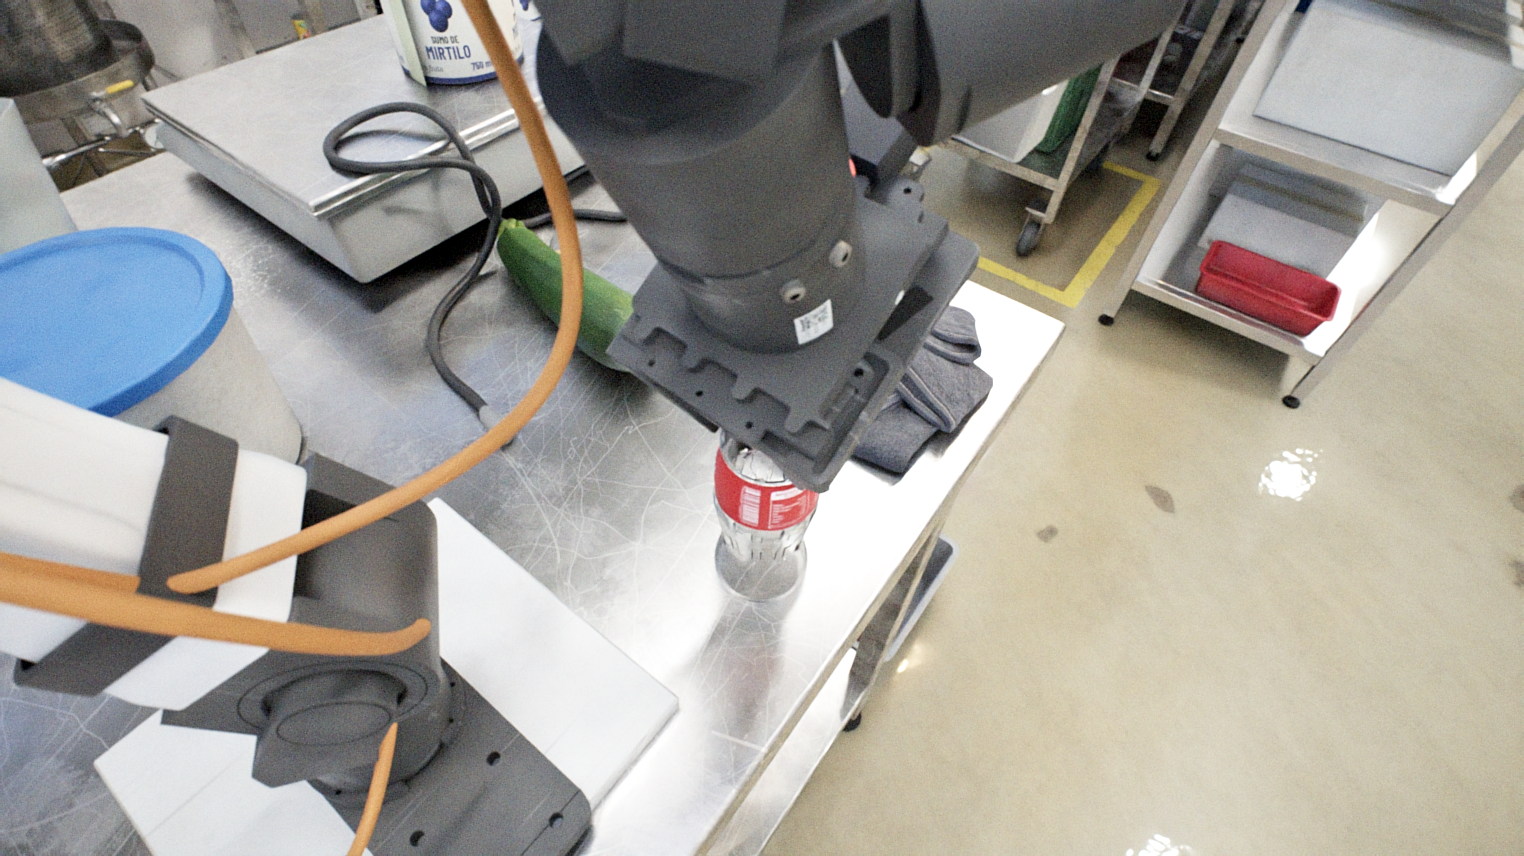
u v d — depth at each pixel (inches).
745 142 4.97
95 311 13.83
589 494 17.19
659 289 9.36
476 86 22.76
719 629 15.11
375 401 18.80
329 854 11.76
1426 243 54.89
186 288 14.38
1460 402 70.32
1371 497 62.01
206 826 11.92
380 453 17.70
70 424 7.11
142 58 67.44
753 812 36.83
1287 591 55.57
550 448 18.04
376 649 6.69
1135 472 62.69
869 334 8.69
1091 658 51.33
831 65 5.34
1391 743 48.18
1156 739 47.78
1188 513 60.05
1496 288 83.30
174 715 8.26
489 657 14.06
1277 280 69.49
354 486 9.60
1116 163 98.05
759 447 9.25
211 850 11.69
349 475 9.63
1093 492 61.06
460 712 12.68
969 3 4.98
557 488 17.26
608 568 15.93
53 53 61.86
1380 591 55.91
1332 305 65.00
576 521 16.68
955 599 53.94
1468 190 51.46
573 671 13.96
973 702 48.91
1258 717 49.02
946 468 18.18
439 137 20.60
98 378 12.70
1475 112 52.01
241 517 8.09
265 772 9.31
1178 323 76.25
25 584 4.04
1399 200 54.35
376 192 19.52
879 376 9.24
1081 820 44.36
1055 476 62.01
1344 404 69.38
